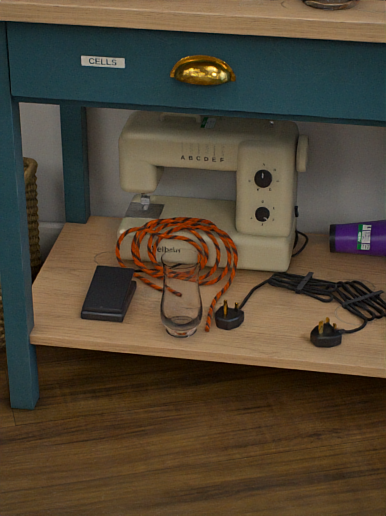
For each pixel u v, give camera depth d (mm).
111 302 2473
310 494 2292
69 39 2117
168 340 2417
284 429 2451
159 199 2733
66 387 2569
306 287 2560
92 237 2751
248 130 2537
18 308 2398
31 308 2431
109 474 2341
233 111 2150
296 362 2362
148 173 2586
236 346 2399
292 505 2268
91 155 2801
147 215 2671
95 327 2455
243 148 2515
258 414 2492
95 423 2469
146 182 2595
